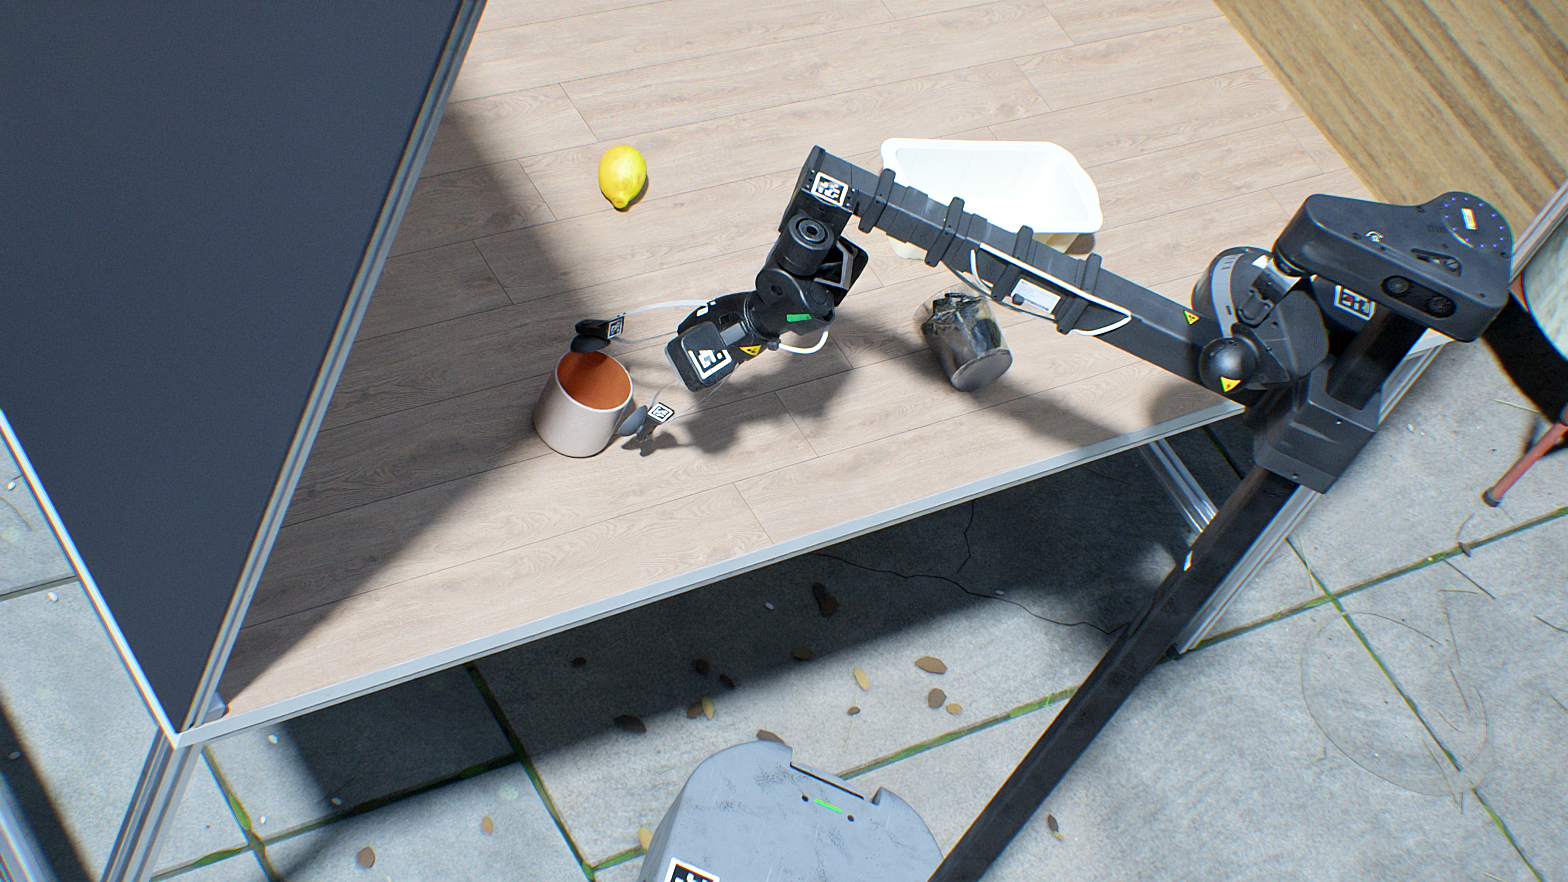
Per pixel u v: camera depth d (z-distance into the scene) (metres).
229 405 2.229
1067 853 3.705
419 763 3.434
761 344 2.651
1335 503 4.314
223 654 2.388
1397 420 4.488
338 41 1.966
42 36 2.348
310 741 3.399
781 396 2.973
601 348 2.768
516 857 3.400
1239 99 3.585
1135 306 2.636
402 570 2.656
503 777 3.464
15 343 2.541
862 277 3.131
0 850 2.921
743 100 3.243
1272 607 4.126
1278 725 3.983
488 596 2.673
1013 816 3.114
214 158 2.154
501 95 3.105
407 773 3.420
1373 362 2.556
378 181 1.967
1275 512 2.711
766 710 3.674
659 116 3.175
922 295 3.147
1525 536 4.425
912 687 3.787
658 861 3.300
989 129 3.370
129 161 2.272
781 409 2.961
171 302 2.269
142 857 2.667
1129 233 3.343
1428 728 4.093
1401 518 4.347
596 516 2.781
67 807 3.228
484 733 3.495
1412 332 2.522
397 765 3.422
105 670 3.358
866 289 3.121
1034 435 3.073
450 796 3.420
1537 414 4.623
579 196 3.050
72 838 3.206
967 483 2.991
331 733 3.417
